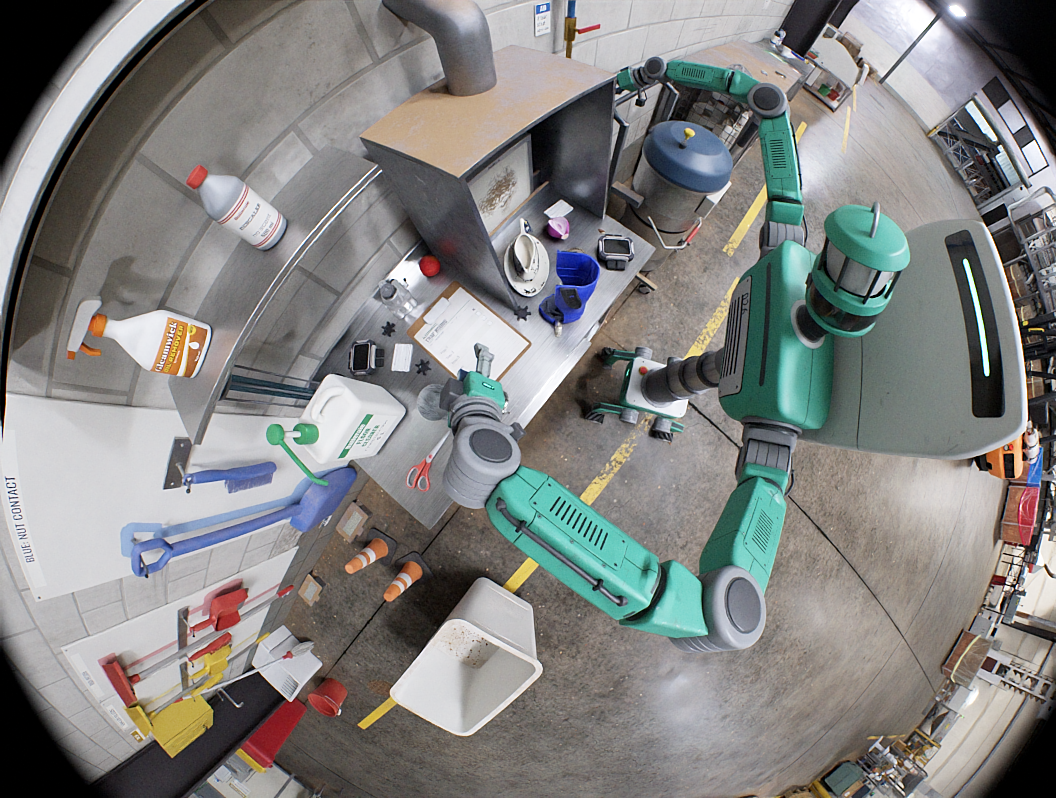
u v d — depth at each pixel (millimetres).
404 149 360
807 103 1993
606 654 1597
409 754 1500
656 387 1168
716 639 223
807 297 365
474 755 1512
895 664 1436
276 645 1381
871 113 2133
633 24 514
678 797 1404
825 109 2005
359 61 249
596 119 509
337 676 1567
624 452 1687
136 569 238
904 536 1601
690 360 943
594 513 297
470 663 1472
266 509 854
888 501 1635
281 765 1356
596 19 439
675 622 229
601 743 1524
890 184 1913
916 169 2031
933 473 1637
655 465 1681
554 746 1525
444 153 358
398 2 161
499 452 286
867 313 264
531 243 789
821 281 303
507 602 1392
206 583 625
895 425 292
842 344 430
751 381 502
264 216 283
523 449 1691
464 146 359
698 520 1656
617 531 290
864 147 1961
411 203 550
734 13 584
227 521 660
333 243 545
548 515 266
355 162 342
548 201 849
